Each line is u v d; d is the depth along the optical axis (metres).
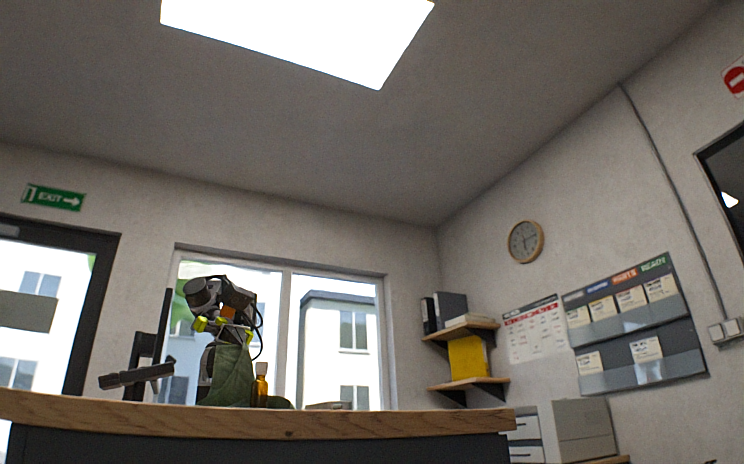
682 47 1.855
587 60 2.066
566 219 2.432
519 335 2.607
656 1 1.718
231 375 0.805
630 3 1.743
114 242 2.617
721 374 1.464
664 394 1.681
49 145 2.596
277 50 1.978
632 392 1.830
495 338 2.809
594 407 1.868
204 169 2.906
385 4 1.766
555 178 2.570
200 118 2.439
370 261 3.316
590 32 1.907
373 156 2.805
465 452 0.531
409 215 3.562
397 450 0.496
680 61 1.862
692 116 1.780
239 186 3.110
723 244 1.569
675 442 1.570
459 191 3.225
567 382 2.196
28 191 2.452
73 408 0.371
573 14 1.821
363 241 3.382
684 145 1.805
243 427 0.430
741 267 1.478
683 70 1.843
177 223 2.797
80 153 2.690
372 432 0.485
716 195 1.629
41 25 1.782
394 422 0.502
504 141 2.680
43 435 0.355
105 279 2.487
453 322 2.809
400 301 3.253
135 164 2.829
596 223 2.226
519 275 2.714
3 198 2.365
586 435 1.768
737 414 1.346
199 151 2.722
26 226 2.414
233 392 0.800
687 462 1.488
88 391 2.112
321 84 2.225
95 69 2.059
